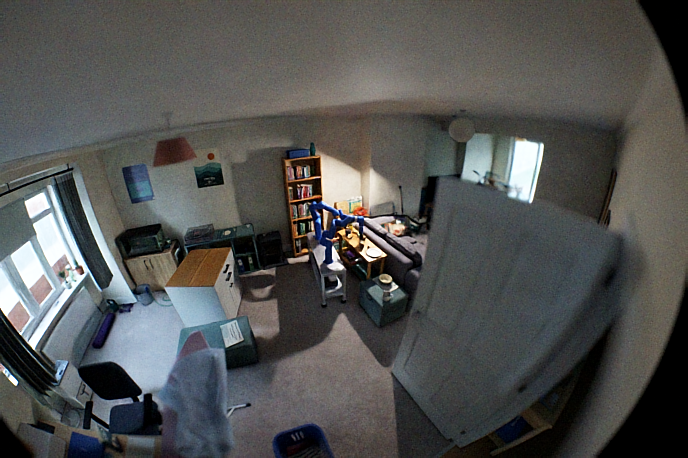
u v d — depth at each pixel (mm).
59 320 1329
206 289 1997
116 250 2403
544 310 532
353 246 2812
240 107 1599
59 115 493
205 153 2900
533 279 587
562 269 475
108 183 2447
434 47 460
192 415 752
